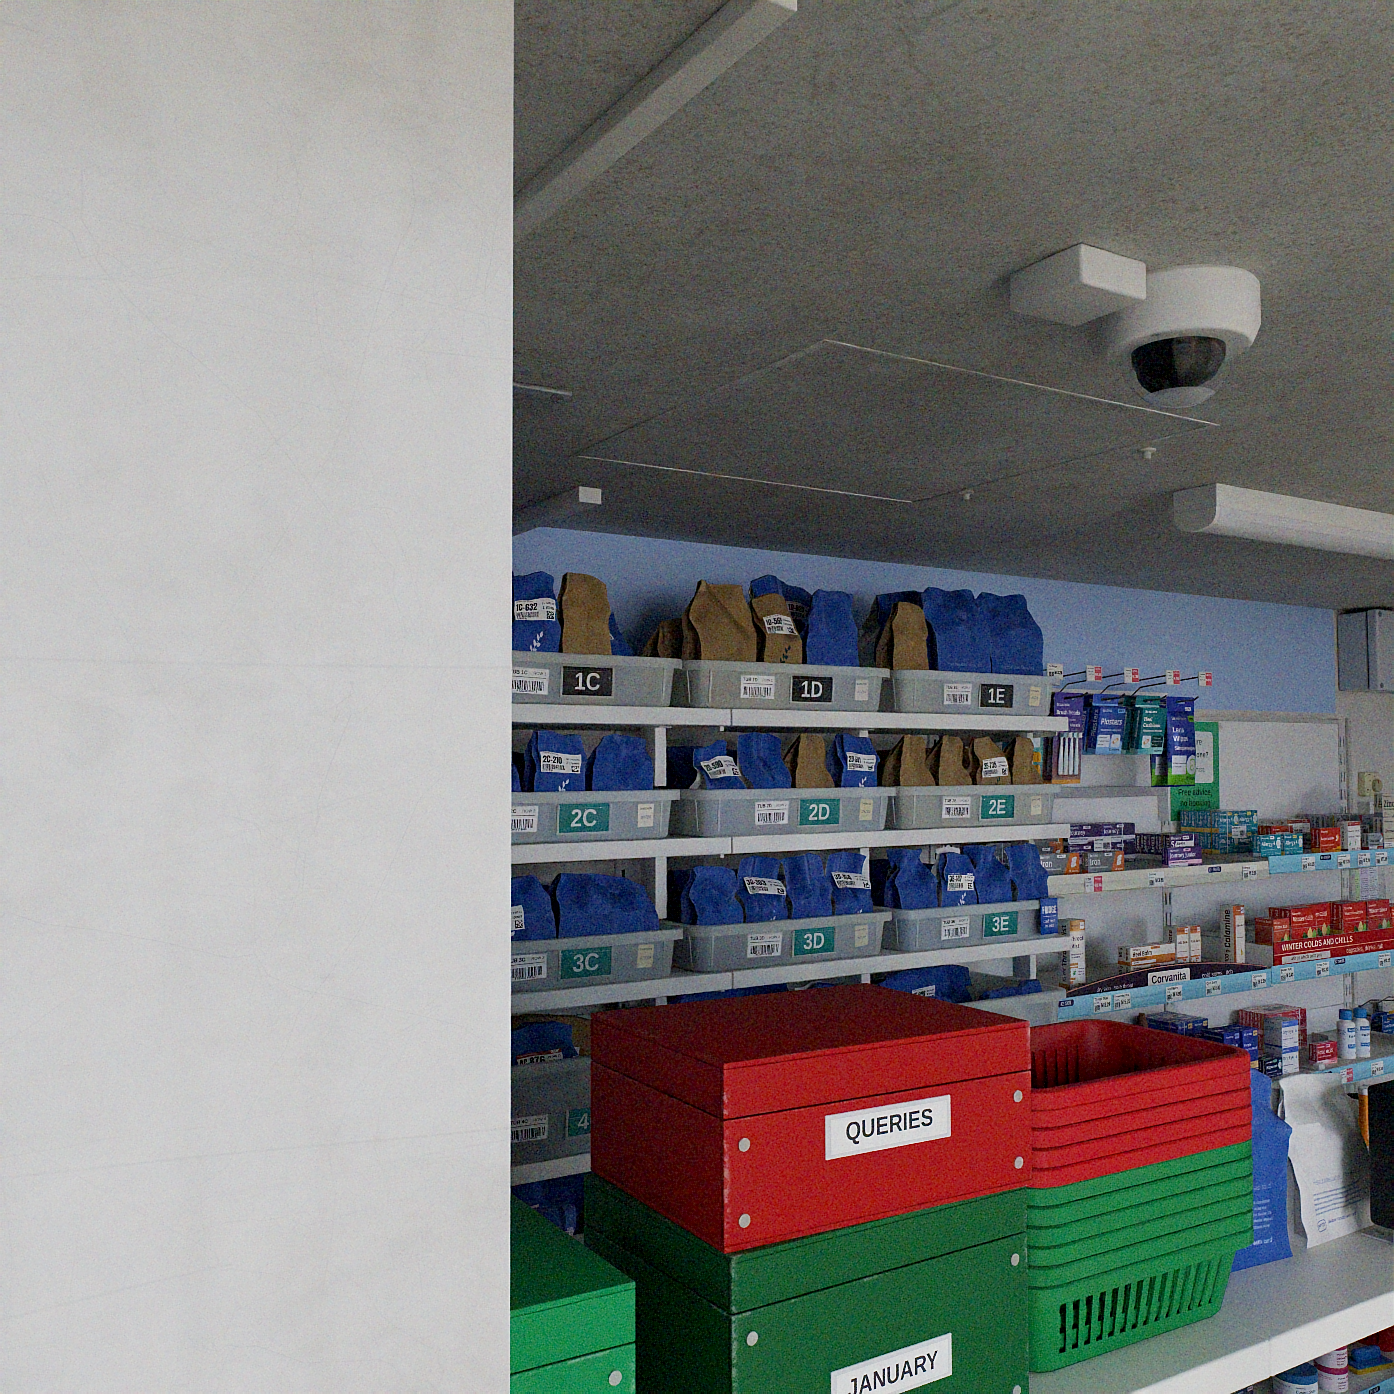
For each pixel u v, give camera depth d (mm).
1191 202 1023
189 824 214
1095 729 2877
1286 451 1842
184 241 217
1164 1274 1028
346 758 228
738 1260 785
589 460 1884
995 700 2461
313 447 227
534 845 1936
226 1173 215
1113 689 3223
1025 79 838
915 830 2336
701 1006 980
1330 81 842
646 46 799
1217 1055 1105
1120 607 3249
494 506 245
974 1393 887
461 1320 235
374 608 232
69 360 207
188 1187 211
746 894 2185
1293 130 907
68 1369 201
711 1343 799
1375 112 882
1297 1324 1055
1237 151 938
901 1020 923
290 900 222
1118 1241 981
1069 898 3074
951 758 2419
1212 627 3440
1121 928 3167
